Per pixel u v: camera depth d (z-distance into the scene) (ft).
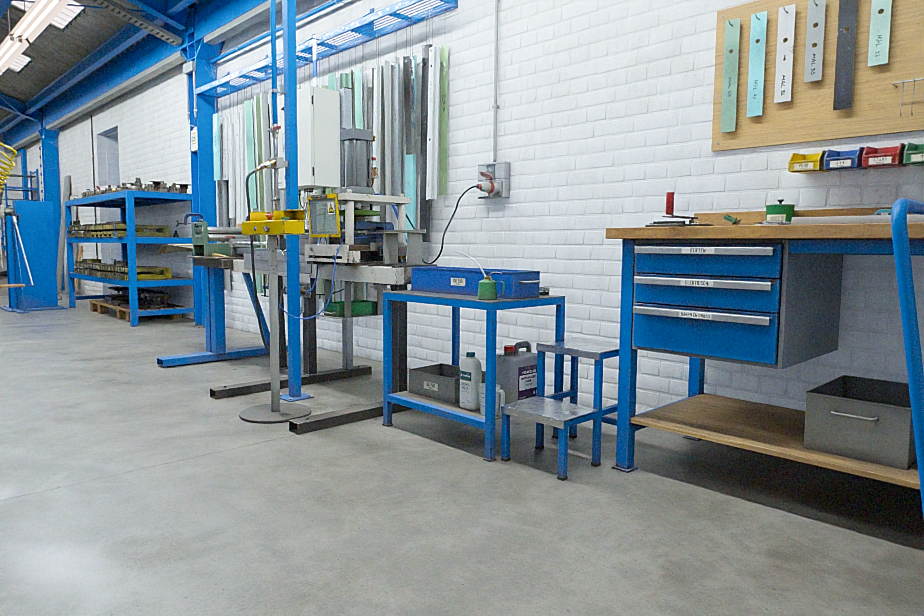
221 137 19.695
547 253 11.159
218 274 14.475
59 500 6.745
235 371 13.610
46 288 25.967
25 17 19.723
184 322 21.927
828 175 7.920
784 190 8.311
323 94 12.358
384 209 14.188
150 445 8.598
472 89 12.266
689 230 6.823
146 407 10.579
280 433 9.189
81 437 8.926
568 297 10.889
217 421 9.781
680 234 6.899
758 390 8.691
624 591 5.054
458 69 12.497
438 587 5.091
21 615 4.664
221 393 11.209
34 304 25.717
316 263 11.086
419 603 4.862
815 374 8.155
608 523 6.291
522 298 8.392
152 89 24.532
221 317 14.592
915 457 6.163
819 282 7.017
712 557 5.619
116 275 21.407
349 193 10.224
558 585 5.135
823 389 6.911
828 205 7.950
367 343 15.210
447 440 8.922
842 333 7.907
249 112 17.660
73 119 31.549
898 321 7.478
